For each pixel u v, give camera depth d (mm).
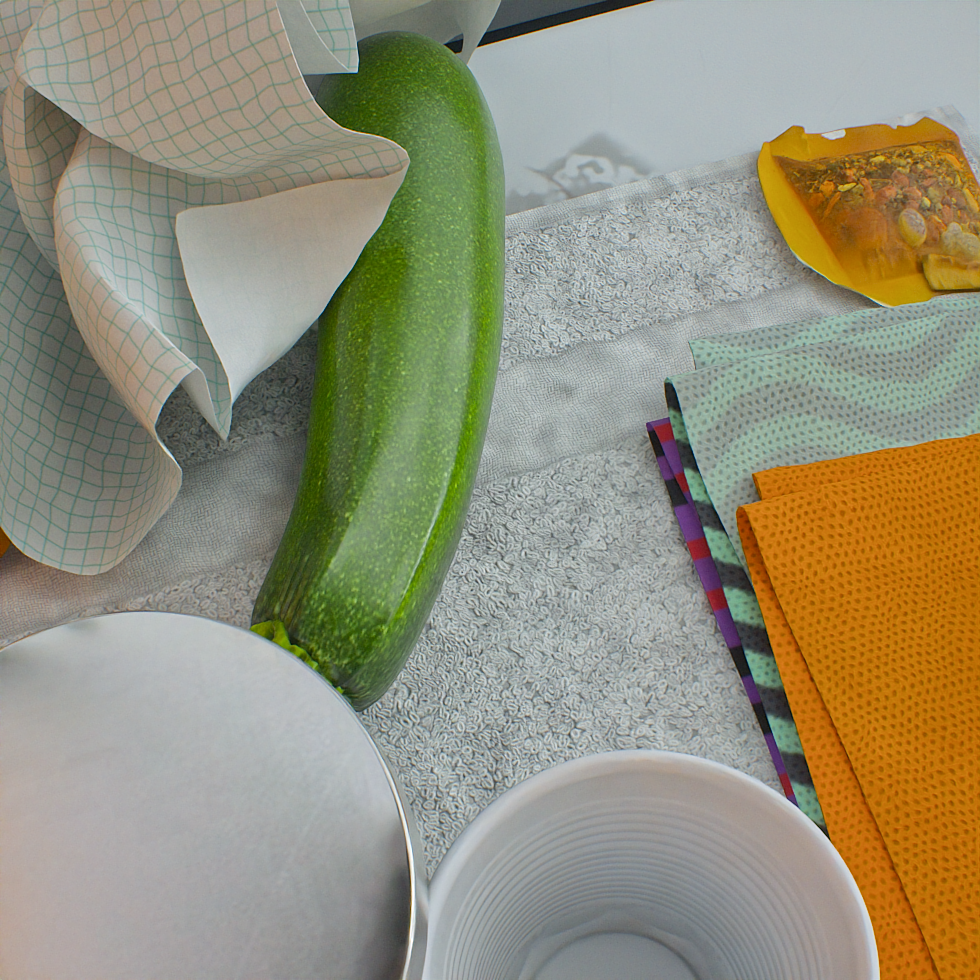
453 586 296
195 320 286
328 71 287
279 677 198
